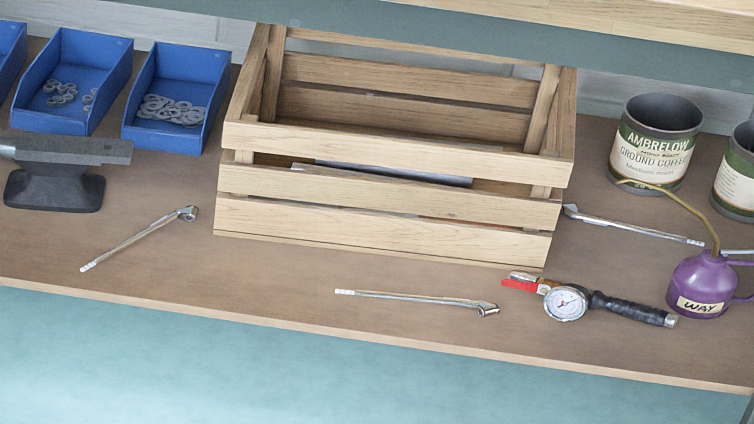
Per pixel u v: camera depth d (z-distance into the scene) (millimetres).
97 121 2566
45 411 2399
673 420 2495
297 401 2460
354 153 2279
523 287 2352
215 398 2450
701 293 2321
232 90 2677
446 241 2375
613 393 2529
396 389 2497
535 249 2371
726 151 2503
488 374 2538
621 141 2528
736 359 2299
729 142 2494
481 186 2529
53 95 2620
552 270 2410
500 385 2522
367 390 2490
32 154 2366
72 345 2507
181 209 2419
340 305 2315
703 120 2503
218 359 2512
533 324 2319
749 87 1876
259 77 2477
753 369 2287
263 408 2443
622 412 2499
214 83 2677
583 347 2292
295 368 2512
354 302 2322
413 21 1876
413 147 2263
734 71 1864
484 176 2287
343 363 2529
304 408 2451
